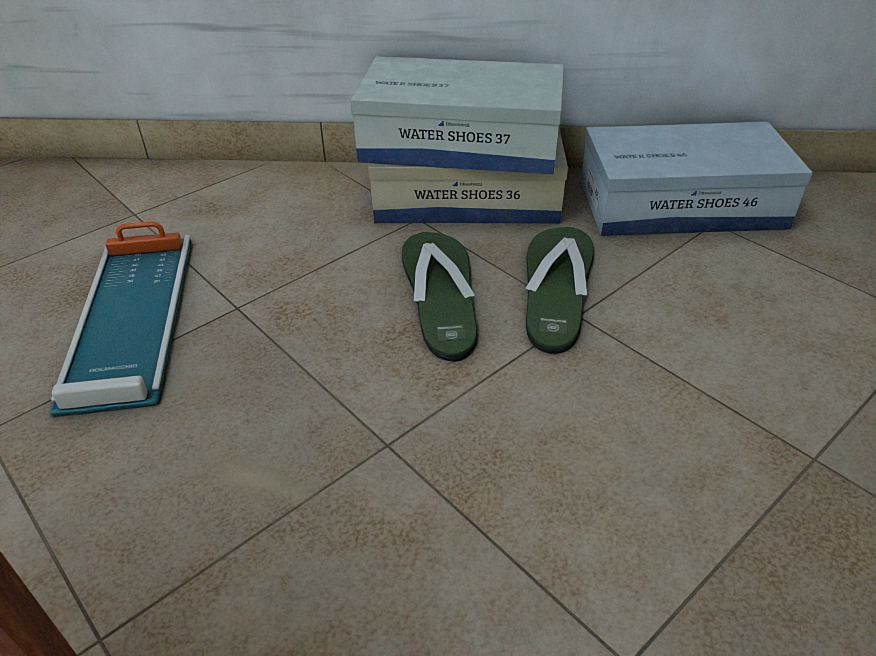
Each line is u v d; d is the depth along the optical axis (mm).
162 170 1301
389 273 1056
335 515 743
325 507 751
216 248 1112
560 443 810
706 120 1222
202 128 1287
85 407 851
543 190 1110
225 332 963
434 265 1044
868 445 801
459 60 1145
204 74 1228
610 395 864
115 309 987
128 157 1335
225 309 999
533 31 1146
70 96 1271
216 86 1241
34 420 849
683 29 1128
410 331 958
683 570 690
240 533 729
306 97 1243
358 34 1167
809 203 1182
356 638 645
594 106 1219
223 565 702
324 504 754
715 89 1186
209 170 1298
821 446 801
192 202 1216
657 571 690
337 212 1184
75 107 1284
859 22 1104
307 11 1149
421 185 1111
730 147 1121
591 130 1173
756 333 944
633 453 798
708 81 1179
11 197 1238
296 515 744
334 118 1265
